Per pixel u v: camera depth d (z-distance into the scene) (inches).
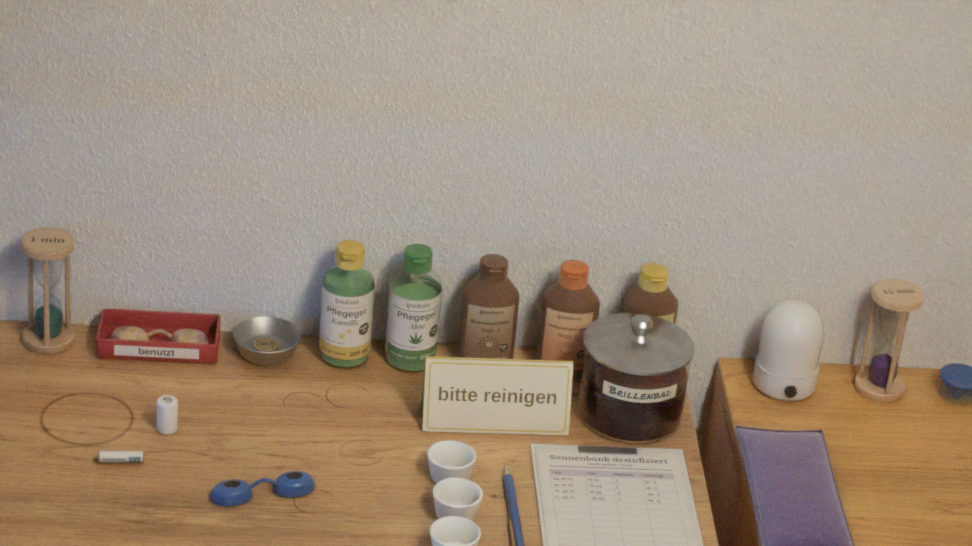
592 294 96.81
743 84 94.50
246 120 94.43
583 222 97.40
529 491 91.29
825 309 100.00
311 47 92.93
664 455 93.93
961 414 98.62
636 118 95.08
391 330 97.14
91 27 92.12
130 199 96.02
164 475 90.16
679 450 94.39
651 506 90.90
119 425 92.74
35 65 92.84
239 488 88.86
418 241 97.54
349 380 96.88
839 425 97.12
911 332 100.76
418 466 92.09
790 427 96.68
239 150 95.09
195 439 92.37
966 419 98.32
